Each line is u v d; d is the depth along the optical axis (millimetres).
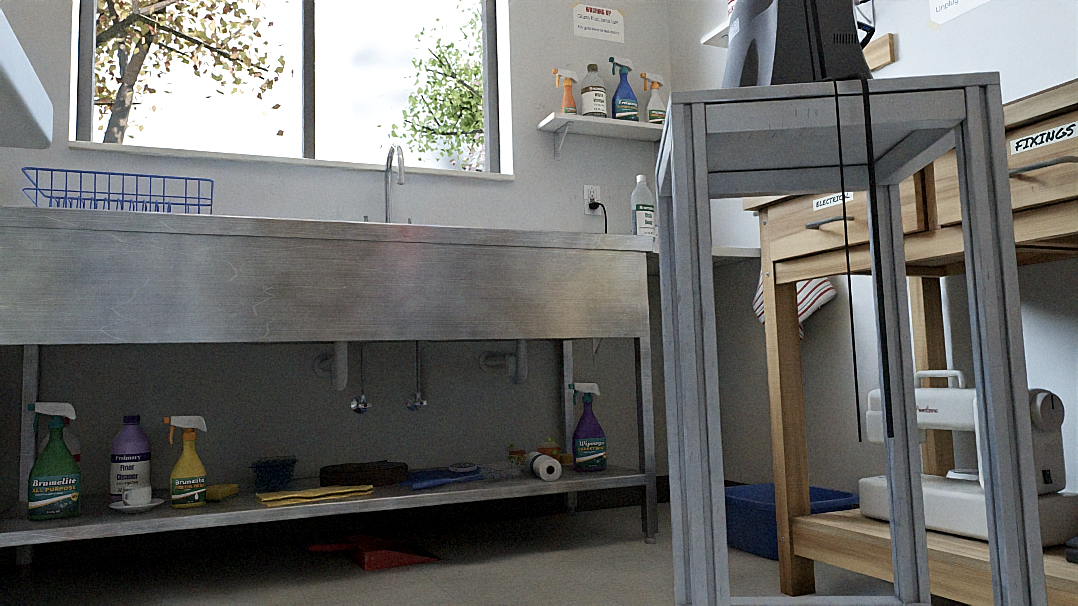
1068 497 1393
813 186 1262
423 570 2046
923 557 1192
